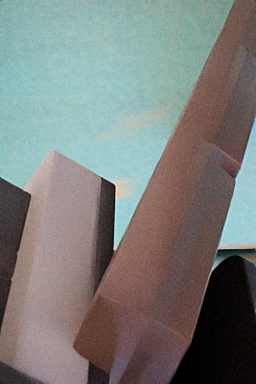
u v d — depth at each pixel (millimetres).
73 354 59
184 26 214
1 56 230
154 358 59
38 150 240
